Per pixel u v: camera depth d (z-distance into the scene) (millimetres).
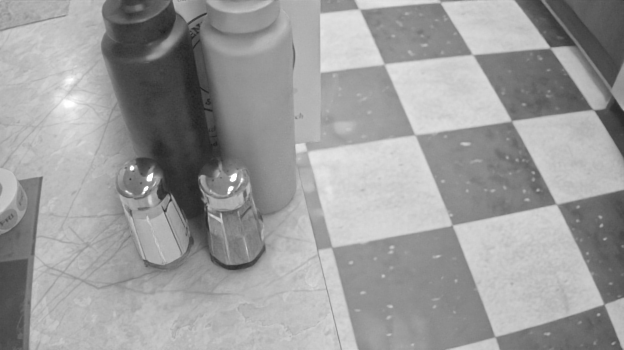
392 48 1793
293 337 403
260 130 392
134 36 328
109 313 415
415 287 1261
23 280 430
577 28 1799
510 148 1520
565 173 1462
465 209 1394
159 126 379
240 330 407
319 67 461
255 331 407
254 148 406
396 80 1696
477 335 1181
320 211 1398
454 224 1366
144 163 379
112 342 399
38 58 613
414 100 1641
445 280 1270
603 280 1249
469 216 1380
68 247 452
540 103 1634
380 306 1233
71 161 512
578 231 1342
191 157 416
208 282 432
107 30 334
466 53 1780
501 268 1285
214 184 368
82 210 476
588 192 1419
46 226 465
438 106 1625
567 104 1633
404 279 1275
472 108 1619
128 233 461
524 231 1348
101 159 513
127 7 327
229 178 370
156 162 384
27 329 402
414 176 1463
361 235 1352
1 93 577
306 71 462
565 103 1635
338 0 1968
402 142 1537
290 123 412
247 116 380
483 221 1370
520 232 1347
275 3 335
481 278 1270
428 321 1207
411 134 1556
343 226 1369
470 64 1745
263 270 439
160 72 346
